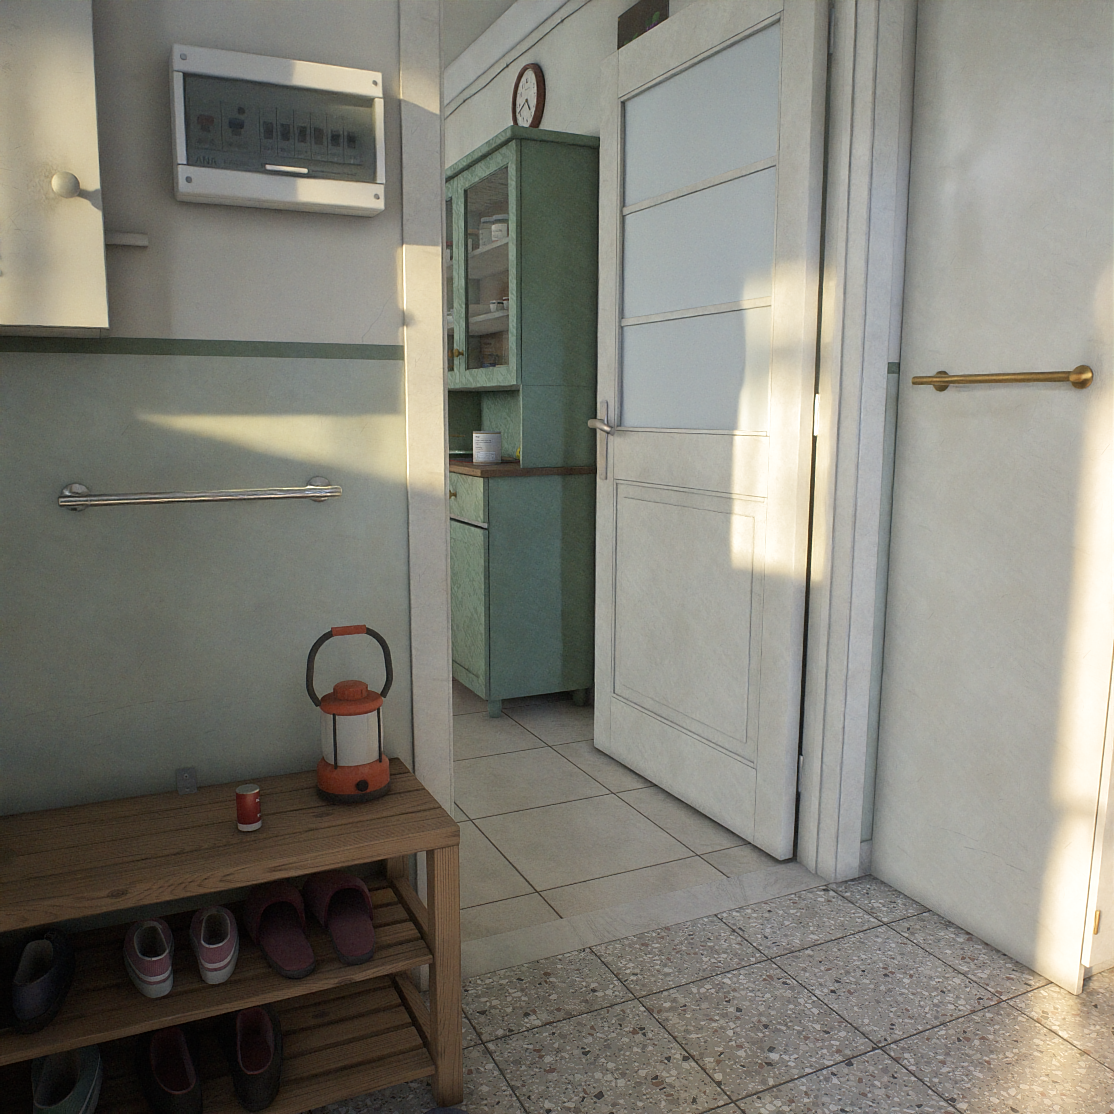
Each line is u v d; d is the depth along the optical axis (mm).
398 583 1645
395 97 1525
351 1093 1406
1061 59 1657
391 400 1594
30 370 1364
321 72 1403
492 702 3353
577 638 3440
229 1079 1423
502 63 3868
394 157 1538
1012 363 1794
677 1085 1525
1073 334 1677
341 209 1471
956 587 1950
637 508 2736
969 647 1930
